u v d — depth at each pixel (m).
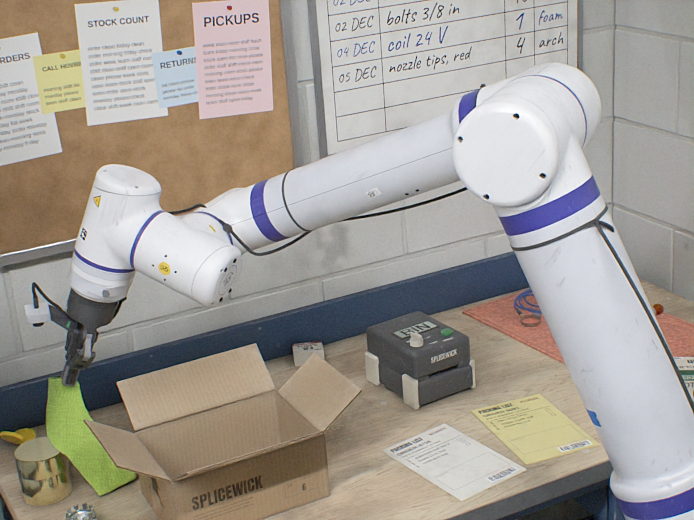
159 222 1.802
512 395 2.244
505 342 2.459
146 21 2.137
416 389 2.198
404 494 1.952
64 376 1.941
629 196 2.730
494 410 2.190
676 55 2.495
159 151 2.220
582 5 2.575
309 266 2.459
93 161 2.167
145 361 2.321
